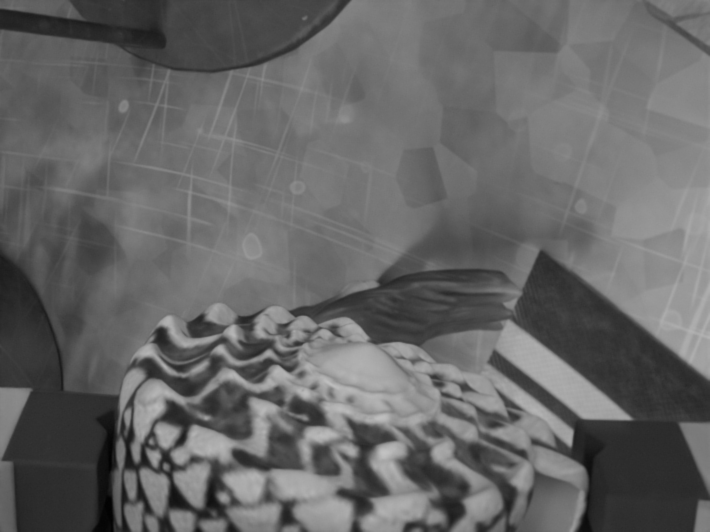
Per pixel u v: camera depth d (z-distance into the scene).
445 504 0.119
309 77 0.423
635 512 0.128
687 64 0.353
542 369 0.389
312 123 0.425
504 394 0.397
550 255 0.384
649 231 0.366
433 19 0.395
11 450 0.135
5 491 0.133
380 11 0.405
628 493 0.127
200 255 0.460
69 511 0.135
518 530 0.144
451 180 0.399
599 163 0.371
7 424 0.140
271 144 0.436
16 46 0.497
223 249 0.453
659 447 0.135
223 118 0.445
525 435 0.133
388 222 0.414
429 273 0.351
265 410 0.124
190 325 0.145
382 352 0.132
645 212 0.366
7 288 0.499
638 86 0.362
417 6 0.397
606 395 0.378
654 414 0.371
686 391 0.365
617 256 0.372
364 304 0.337
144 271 0.476
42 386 0.495
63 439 0.137
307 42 0.422
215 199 0.452
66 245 0.497
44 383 0.497
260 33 0.424
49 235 0.501
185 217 0.461
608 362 0.377
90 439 0.137
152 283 0.474
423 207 0.406
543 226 0.384
